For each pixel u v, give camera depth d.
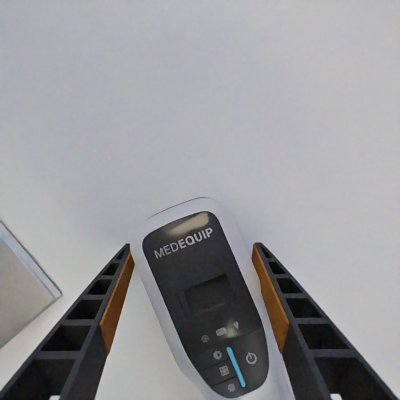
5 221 0.200
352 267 0.190
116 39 0.204
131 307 0.194
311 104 0.197
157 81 0.201
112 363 0.192
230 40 0.201
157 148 0.199
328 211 0.193
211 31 0.202
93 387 0.094
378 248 0.191
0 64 0.206
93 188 0.199
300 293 0.114
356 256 0.191
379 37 0.198
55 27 0.206
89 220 0.198
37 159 0.201
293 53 0.199
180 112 0.200
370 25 0.199
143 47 0.203
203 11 0.203
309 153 0.195
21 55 0.206
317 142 0.196
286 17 0.201
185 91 0.200
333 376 0.091
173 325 0.136
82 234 0.197
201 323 0.136
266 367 0.132
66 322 0.101
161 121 0.200
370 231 0.191
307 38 0.200
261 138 0.197
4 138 0.203
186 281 0.137
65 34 0.205
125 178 0.198
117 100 0.202
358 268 0.190
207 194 0.196
